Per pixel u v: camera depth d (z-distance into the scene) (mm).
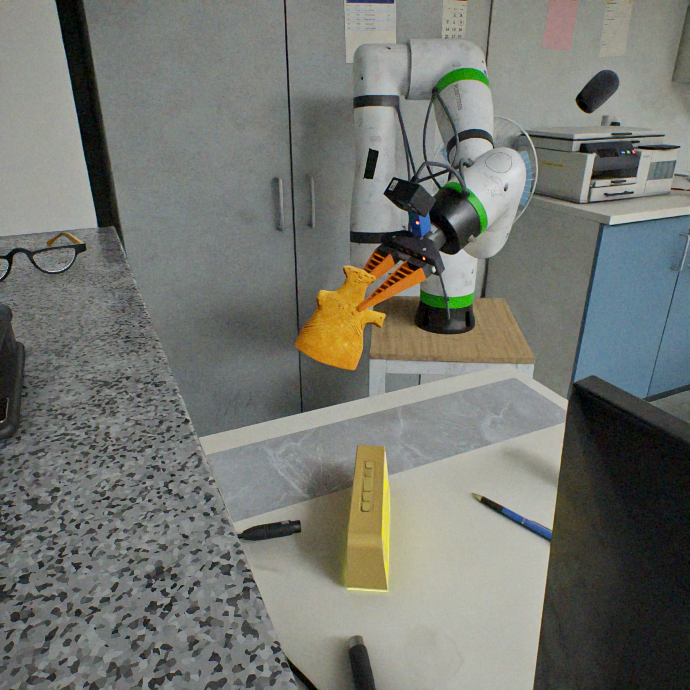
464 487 825
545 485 828
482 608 635
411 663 574
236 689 205
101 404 386
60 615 233
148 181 1372
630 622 281
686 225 2063
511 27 2118
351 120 1527
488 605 638
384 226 1303
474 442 926
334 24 1413
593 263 1953
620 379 2255
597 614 308
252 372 1697
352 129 1538
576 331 2077
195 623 230
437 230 923
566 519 330
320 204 1582
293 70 1414
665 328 2251
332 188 1579
